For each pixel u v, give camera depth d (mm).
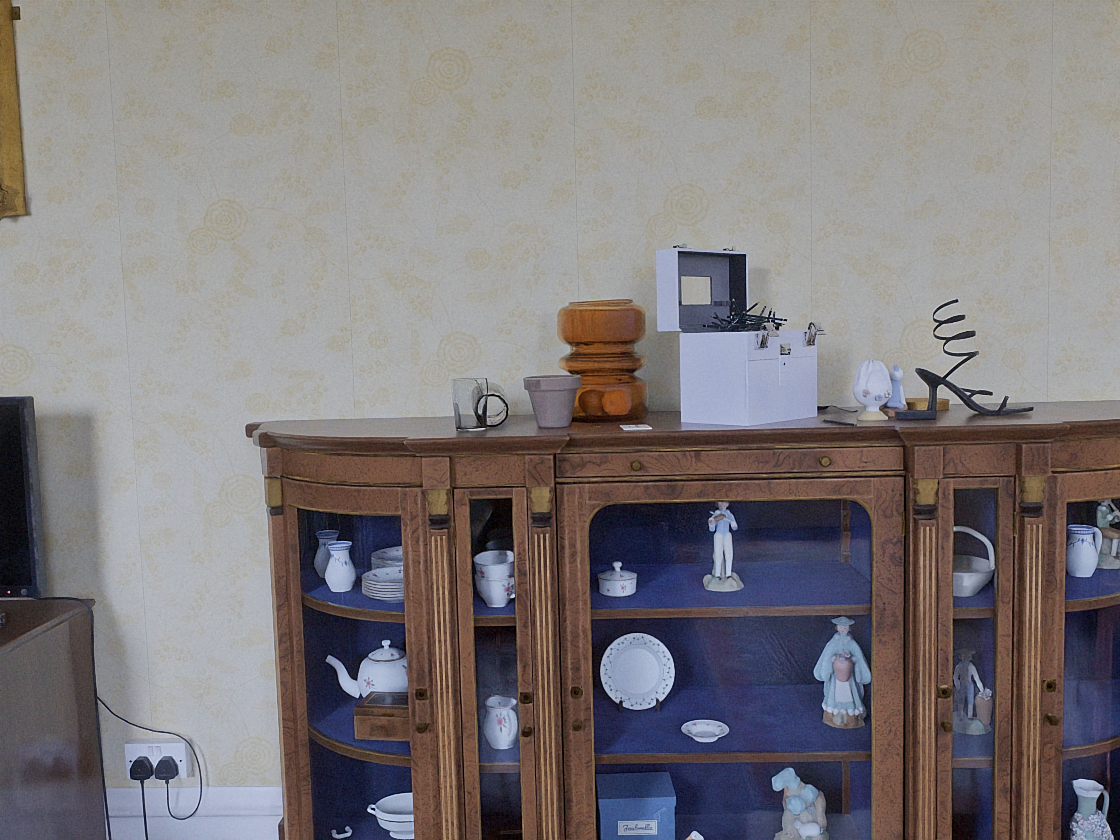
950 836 1954
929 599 1890
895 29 2302
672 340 2383
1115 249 2327
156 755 2478
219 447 2446
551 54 2335
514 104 2349
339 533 2411
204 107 2376
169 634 2492
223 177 2388
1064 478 1912
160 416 2445
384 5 2340
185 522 2466
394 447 1938
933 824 1928
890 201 2336
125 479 2462
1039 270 2338
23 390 2452
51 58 2379
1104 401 2296
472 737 1973
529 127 2352
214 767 2518
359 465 1986
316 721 2250
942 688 1928
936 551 1903
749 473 1941
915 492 1892
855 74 2314
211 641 2490
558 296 2384
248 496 2454
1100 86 2297
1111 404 2213
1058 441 1905
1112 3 2280
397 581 2131
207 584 2477
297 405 2430
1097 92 2298
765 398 1996
